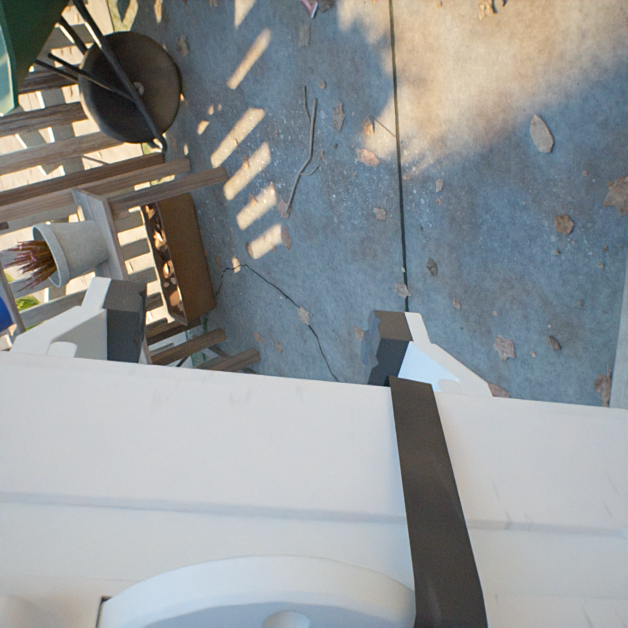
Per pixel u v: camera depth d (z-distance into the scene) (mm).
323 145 1751
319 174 1814
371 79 1520
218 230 2427
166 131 2452
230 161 2167
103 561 106
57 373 134
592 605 113
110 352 178
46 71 2377
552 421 151
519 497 131
